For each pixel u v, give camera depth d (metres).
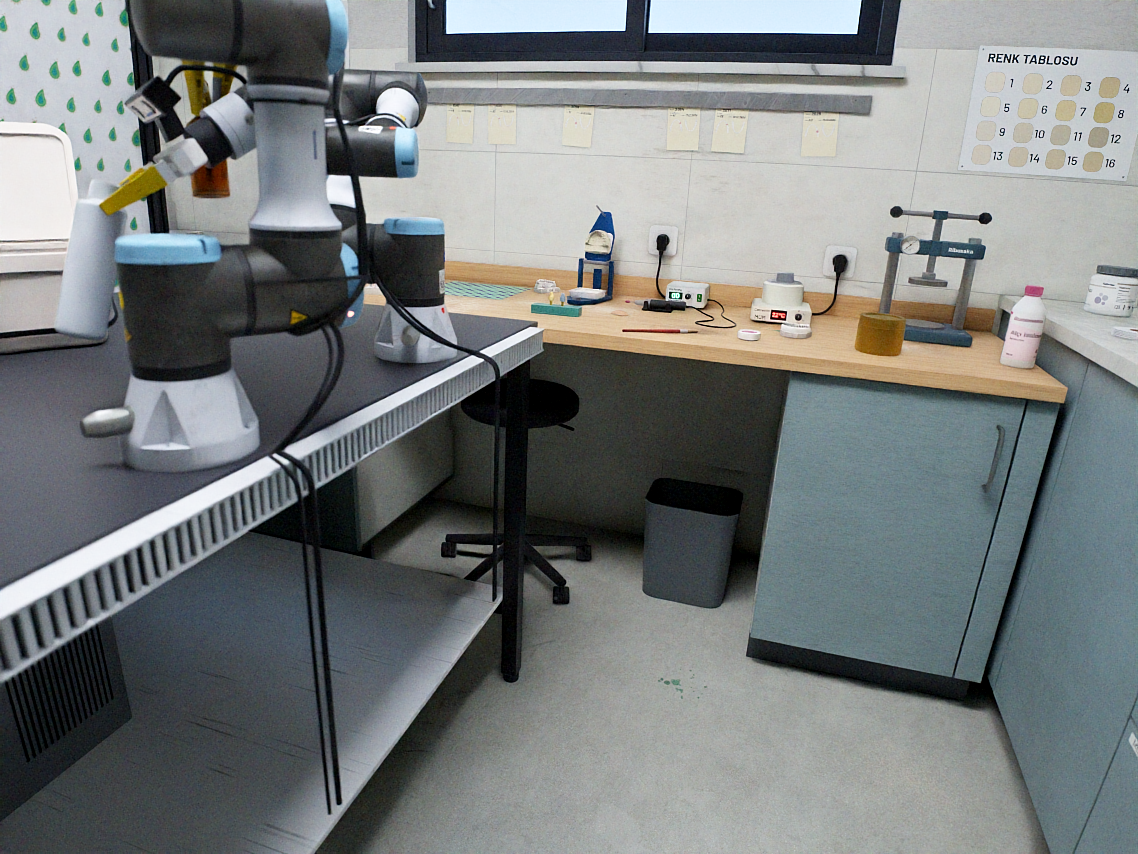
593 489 2.419
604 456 2.371
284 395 0.887
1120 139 1.692
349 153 0.696
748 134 1.954
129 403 0.650
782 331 1.677
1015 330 1.467
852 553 1.578
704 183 2.027
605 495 2.412
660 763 1.454
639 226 2.117
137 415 0.643
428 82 2.179
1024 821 1.333
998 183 1.805
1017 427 1.399
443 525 2.420
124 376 0.935
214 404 0.661
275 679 1.299
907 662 1.613
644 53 2.013
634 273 2.163
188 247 0.616
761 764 1.461
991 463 1.434
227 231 2.561
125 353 1.050
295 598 1.554
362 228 0.716
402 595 1.588
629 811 1.335
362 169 0.909
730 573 2.203
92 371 0.951
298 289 0.689
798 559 1.620
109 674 1.124
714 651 1.823
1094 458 1.227
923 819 1.336
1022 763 1.325
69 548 0.508
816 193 1.946
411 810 1.313
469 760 1.438
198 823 0.994
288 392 0.899
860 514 1.547
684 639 1.868
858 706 1.642
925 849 1.271
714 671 1.746
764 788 1.400
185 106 2.462
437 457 2.415
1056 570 1.317
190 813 1.009
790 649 1.765
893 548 1.547
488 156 2.192
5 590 0.458
